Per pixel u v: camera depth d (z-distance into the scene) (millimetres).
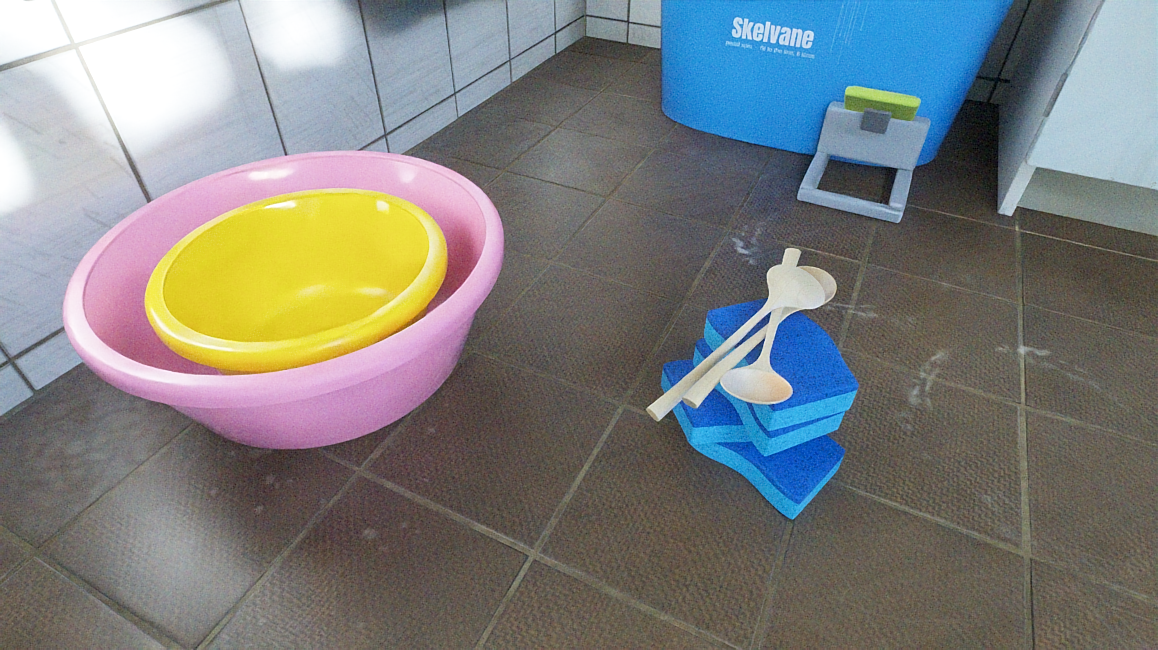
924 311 658
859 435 536
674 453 521
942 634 415
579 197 824
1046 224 784
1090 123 691
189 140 619
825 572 446
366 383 459
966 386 580
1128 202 758
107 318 496
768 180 861
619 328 635
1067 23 752
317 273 653
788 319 482
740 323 478
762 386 429
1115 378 589
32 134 503
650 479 502
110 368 420
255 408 443
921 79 800
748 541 463
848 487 500
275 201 609
